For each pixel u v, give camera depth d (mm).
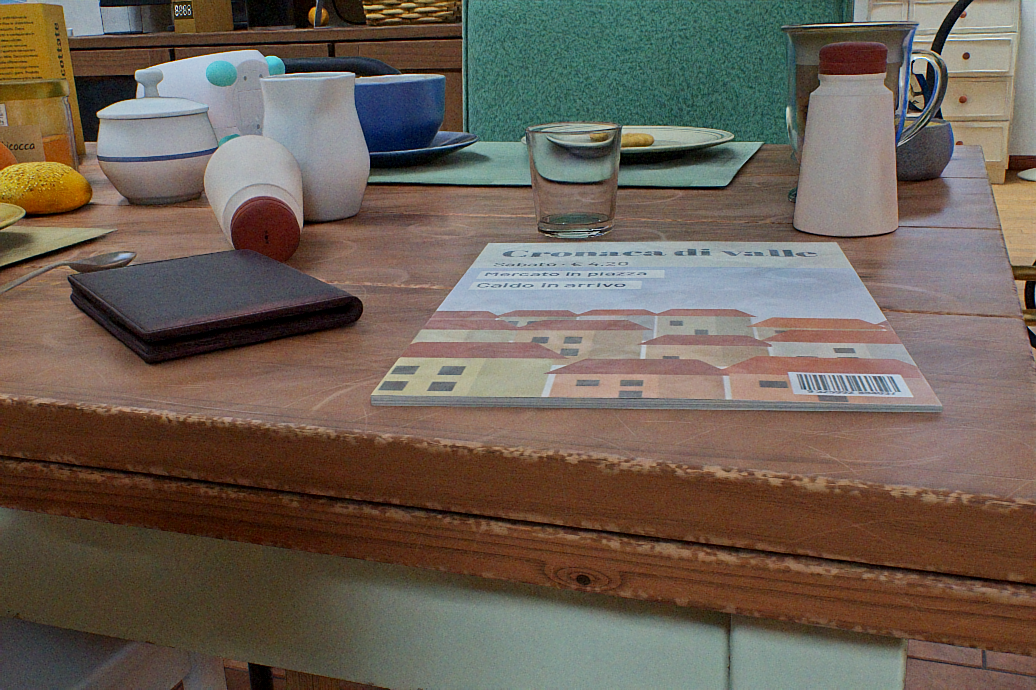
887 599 337
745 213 747
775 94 1156
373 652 478
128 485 429
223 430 404
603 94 1215
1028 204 4746
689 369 425
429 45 2112
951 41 5117
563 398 400
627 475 354
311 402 417
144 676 857
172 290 530
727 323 483
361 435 385
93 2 2891
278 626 492
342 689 1545
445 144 1040
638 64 1200
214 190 679
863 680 389
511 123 1259
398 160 966
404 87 959
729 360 434
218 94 1096
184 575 503
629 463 353
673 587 360
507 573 381
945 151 841
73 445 432
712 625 418
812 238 662
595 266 597
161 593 511
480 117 1273
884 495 327
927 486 326
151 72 868
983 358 436
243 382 443
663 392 401
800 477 336
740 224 711
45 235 738
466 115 1282
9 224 681
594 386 410
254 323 506
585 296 537
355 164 770
